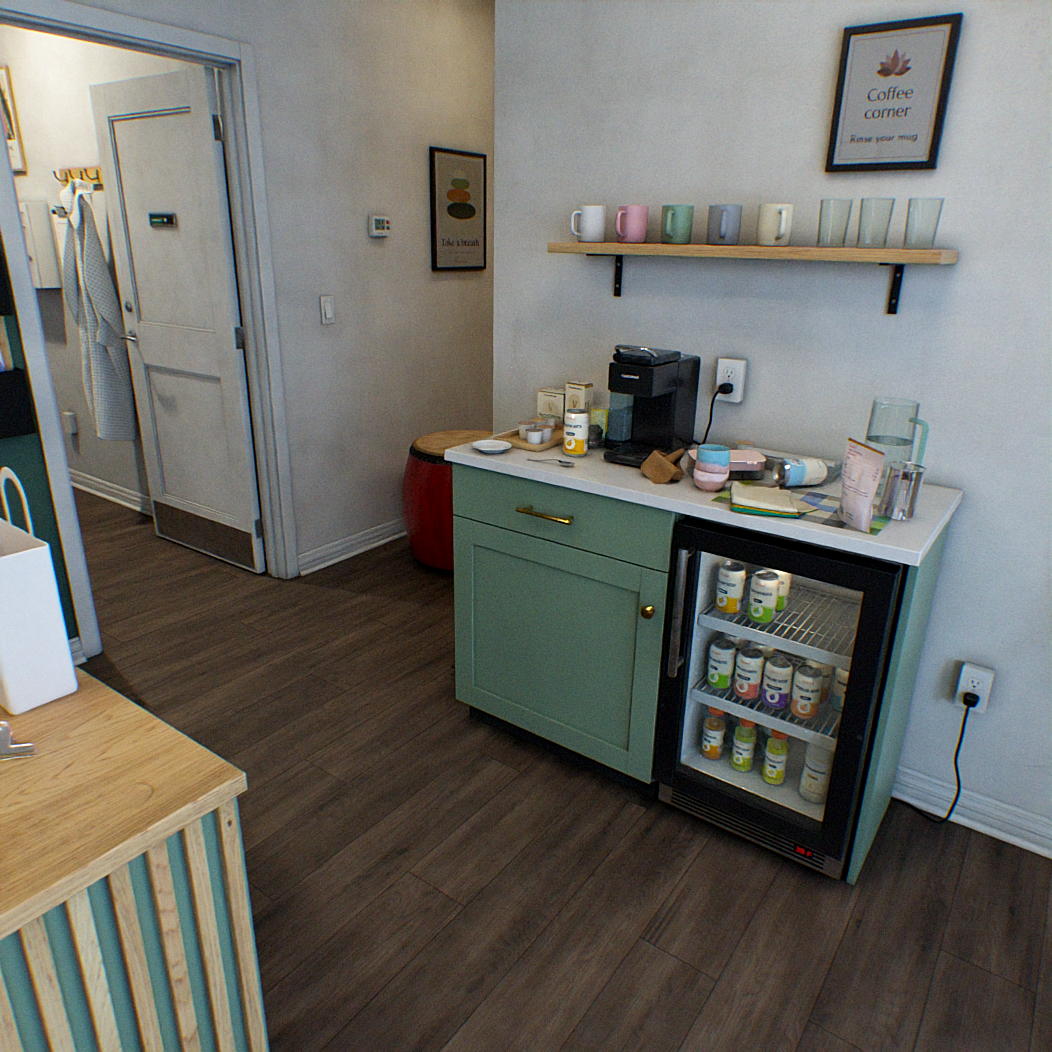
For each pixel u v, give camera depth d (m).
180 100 2.982
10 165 2.327
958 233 1.778
